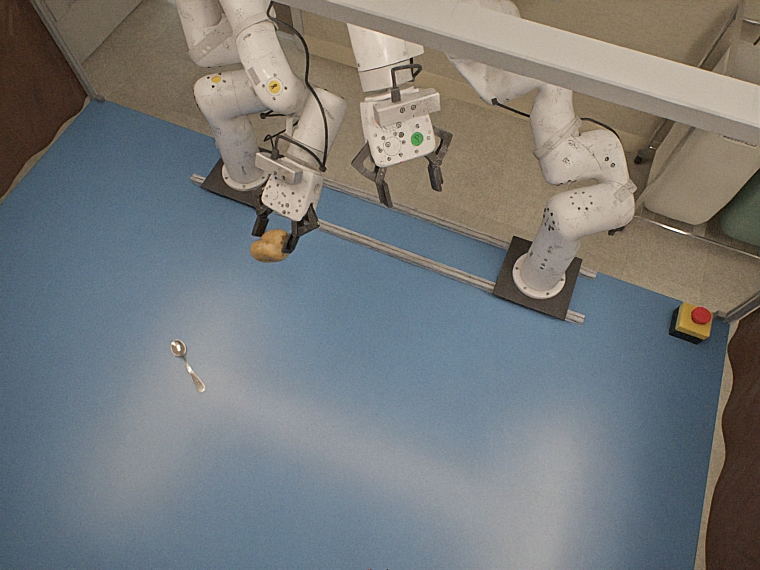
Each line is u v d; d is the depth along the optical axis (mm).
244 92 1196
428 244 1412
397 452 1183
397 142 823
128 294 1339
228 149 1326
